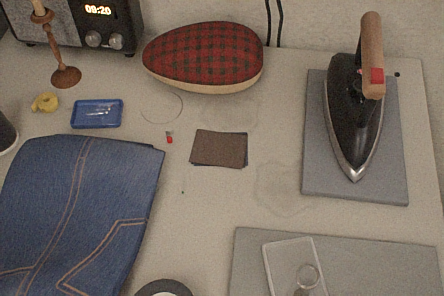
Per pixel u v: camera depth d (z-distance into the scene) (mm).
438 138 1133
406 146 814
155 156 762
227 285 673
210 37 843
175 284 632
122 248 674
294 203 750
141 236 699
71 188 726
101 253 664
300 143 821
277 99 883
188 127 845
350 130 751
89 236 683
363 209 742
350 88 786
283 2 913
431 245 706
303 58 947
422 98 878
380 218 733
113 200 714
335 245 693
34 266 632
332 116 810
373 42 706
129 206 710
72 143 762
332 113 811
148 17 988
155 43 866
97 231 689
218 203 752
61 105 879
